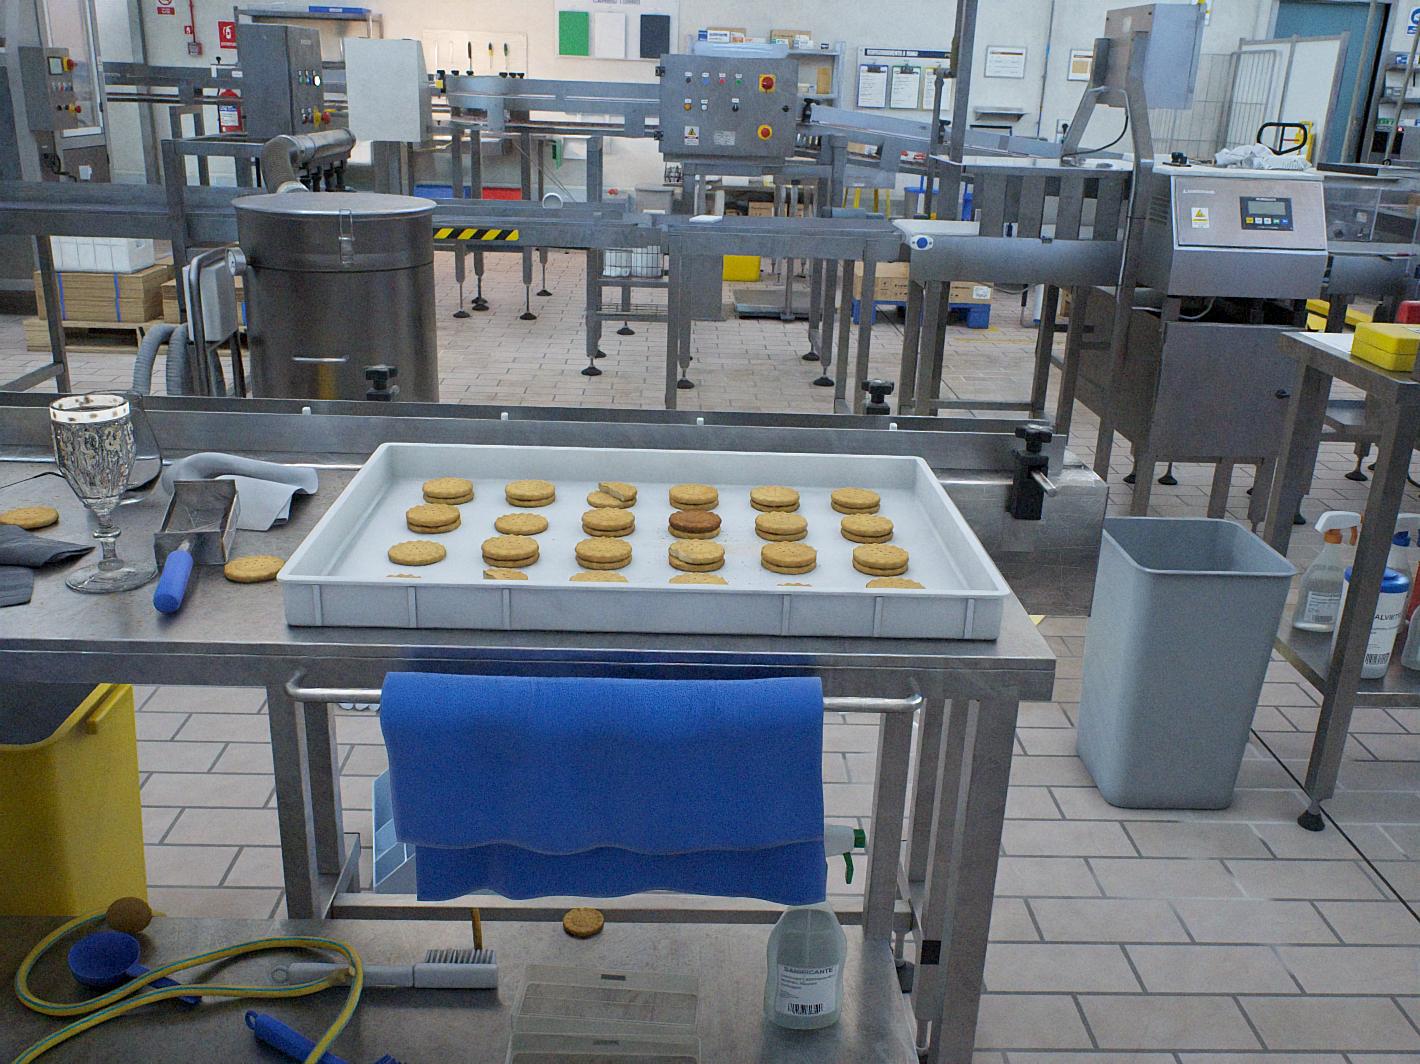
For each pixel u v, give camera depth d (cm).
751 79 528.1
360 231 281.0
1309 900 225.0
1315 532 417.7
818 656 103.5
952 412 554.2
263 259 283.2
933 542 128.1
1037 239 386.8
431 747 97.5
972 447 153.9
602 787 100.8
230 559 118.1
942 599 105.4
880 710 100.3
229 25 974.2
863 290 385.7
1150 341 381.1
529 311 726.3
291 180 323.7
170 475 132.3
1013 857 234.4
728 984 154.2
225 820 236.4
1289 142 913.9
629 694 98.4
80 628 102.7
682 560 118.3
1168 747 246.4
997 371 638.3
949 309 801.5
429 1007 148.5
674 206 1030.5
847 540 127.7
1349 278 393.8
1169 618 235.6
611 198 981.4
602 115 1004.7
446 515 125.6
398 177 673.2
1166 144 954.4
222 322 299.6
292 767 160.6
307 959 155.7
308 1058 135.4
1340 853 239.4
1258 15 992.4
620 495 134.9
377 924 162.5
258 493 129.9
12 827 167.0
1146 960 207.8
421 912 177.0
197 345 291.3
